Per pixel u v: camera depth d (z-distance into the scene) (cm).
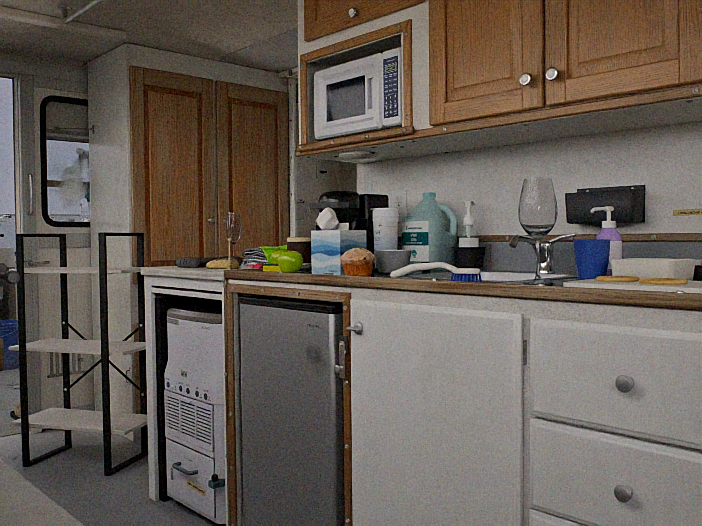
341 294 174.9
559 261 195.2
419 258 212.9
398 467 160.1
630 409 118.2
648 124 170.6
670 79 140.1
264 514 202.2
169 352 249.0
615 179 182.7
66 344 305.9
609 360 120.8
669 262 143.8
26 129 346.1
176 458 245.8
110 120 345.4
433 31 186.4
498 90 172.7
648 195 176.3
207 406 228.3
